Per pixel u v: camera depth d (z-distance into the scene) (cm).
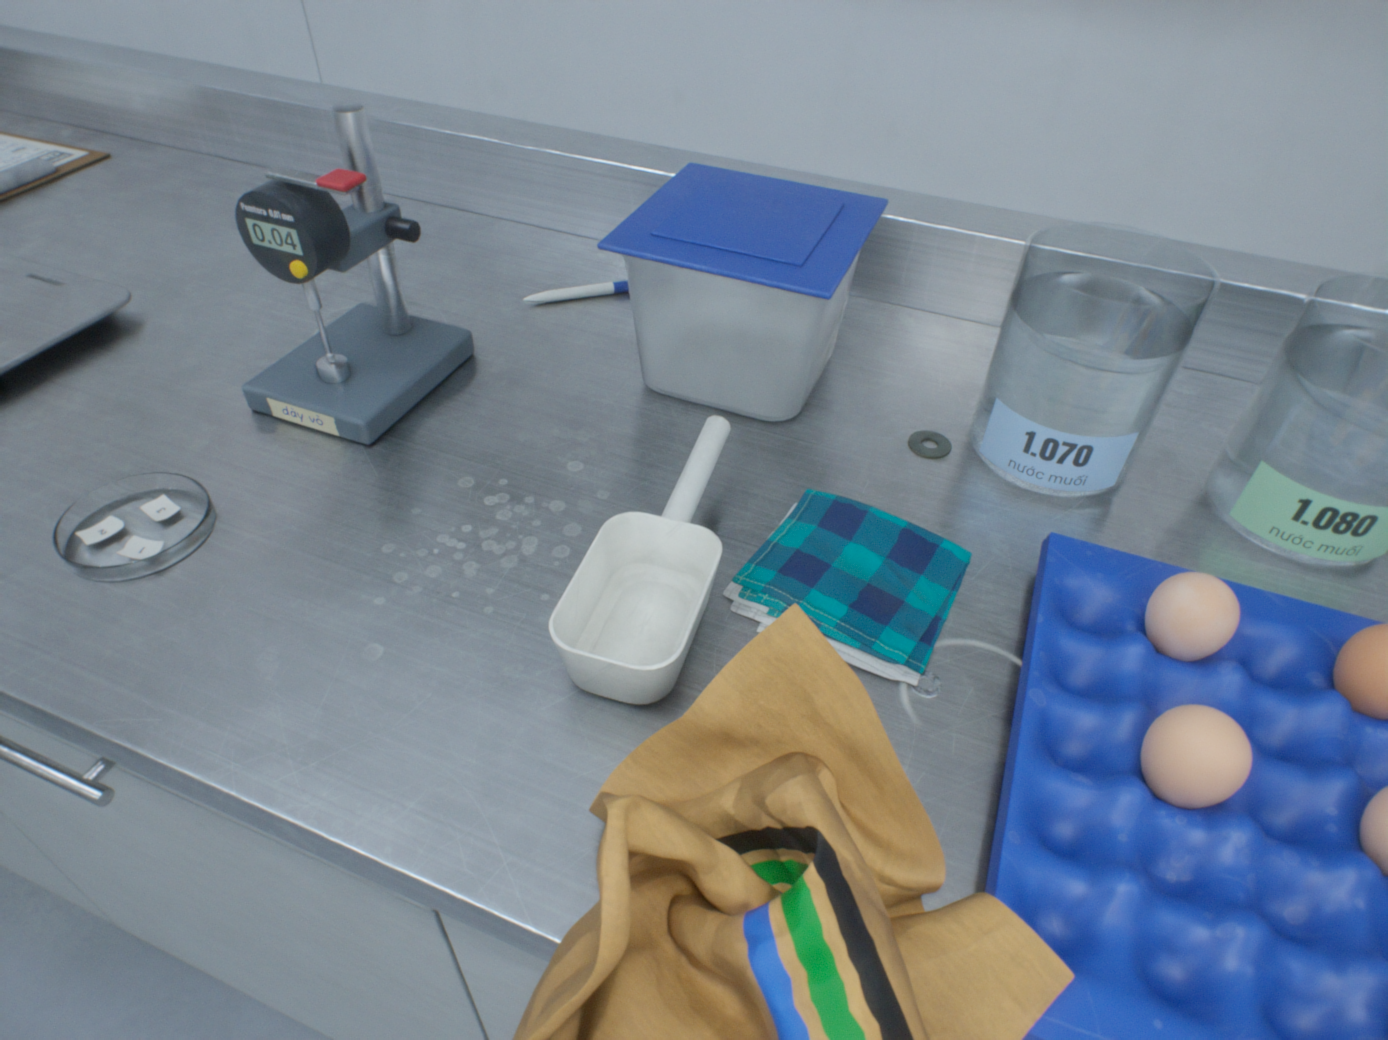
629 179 82.2
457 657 48.8
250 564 53.5
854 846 32.8
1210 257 71.0
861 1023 28.6
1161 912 37.4
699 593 52.2
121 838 76.7
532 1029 28.9
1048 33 67.9
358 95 93.2
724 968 31.0
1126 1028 33.5
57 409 64.3
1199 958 36.6
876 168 79.3
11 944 122.8
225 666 47.9
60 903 127.2
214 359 69.8
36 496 57.4
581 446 63.1
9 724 66.3
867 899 31.2
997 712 47.3
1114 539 57.7
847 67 74.9
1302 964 36.0
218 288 78.1
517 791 42.9
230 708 45.9
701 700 40.7
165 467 59.9
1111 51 67.1
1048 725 44.8
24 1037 114.5
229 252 83.2
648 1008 34.5
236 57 98.4
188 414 64.4
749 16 75.4
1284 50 63.2
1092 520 59.0
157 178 95.2
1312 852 39.6
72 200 90.4
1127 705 43.9
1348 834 40.3
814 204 64.6
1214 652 48.1
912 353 73.8
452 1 84.6
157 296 76.7
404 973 68.4
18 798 82.9
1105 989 34.5
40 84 103.6
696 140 84.1
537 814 42.1
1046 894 38.5
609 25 80.4
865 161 79.3
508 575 53.5
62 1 102.8
